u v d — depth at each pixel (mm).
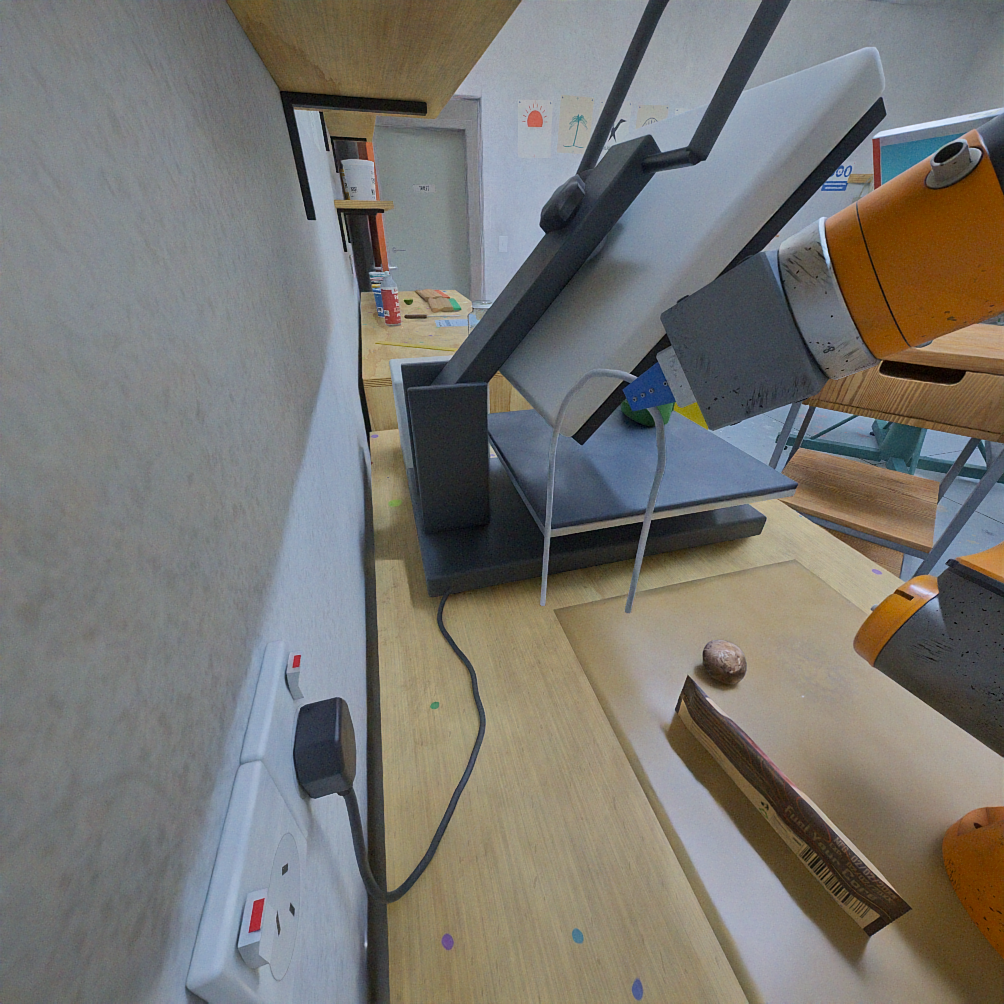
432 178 4572
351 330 1347
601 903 335
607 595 607
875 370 1171
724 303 189
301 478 341
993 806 395
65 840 89
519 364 560
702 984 302
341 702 220
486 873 350
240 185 298
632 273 459
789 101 398
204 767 142
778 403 191
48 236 109
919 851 366
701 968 308
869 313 165
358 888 338
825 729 449
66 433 104
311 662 291
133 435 130
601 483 613
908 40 3864
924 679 330
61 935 86
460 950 315
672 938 320
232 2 348
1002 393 1043
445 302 2185
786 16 3535
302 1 343
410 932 322
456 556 601
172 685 131
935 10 3805
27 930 79
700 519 677
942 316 159
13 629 84
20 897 79
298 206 574
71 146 124
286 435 314
